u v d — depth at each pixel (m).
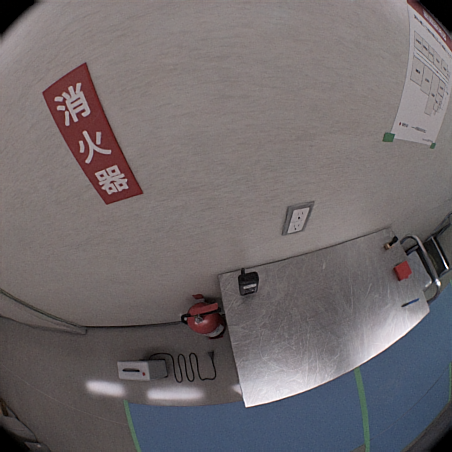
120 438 0.659
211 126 0.240
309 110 0.234
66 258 0.410
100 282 0.559
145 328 1.284
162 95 0.187
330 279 0.586
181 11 0.098
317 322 0.511
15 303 0.585
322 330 0.493
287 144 0.284
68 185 0.247
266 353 0.478
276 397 0.391
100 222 0.339
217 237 0.465
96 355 1.125
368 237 0.658
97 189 0.272
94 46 0.100
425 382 0.549
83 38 0.083
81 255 0.414
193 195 0.341
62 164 0.213
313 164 0.327
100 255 0.432
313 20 0.110
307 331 0.500
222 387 1.002
